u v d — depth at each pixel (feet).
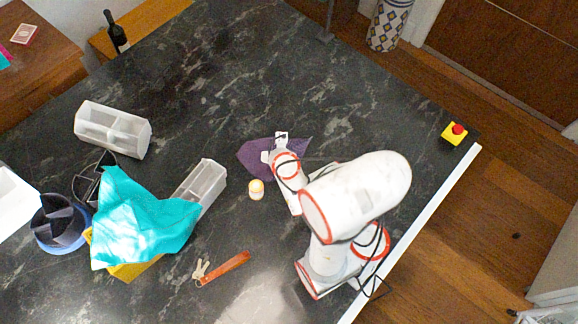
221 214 4.480
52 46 5.149
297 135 4.983
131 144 4.757
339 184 2.389
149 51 5.464
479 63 8.288
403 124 5.129
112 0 6.768
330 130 5.038
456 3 7.719
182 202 4.151
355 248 3.615
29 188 4.369
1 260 4.156
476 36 7.917
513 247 7.040
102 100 5.077
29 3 5.723
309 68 5.464
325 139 4.976
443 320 6.444
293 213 3.774
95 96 5.099
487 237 7.098
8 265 4.137
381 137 5.027
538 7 6.813
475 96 8.471
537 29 7.069
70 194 4.504
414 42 8.958
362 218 2.409
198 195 4.500
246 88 5.266
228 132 4.956
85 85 5.166
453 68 8.784
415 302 6.546
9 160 4.654
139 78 5.256
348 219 2.355
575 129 7.860
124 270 3.805
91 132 4.838
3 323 3.898
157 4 7.214
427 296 6.597
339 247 2.806
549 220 7.298
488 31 7.683
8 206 4.299
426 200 4.673
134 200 4.020
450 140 4.890
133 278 4.110
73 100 5.057
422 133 5.081
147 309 4.007
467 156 4.973
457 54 8.487
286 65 5.469
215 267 4.219
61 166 4.650
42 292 4.036
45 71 4.972
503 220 7.255
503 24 7.401
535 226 7.233
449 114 5.230
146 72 5.304
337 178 2.426
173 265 4.208
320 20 8.692
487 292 6.674
